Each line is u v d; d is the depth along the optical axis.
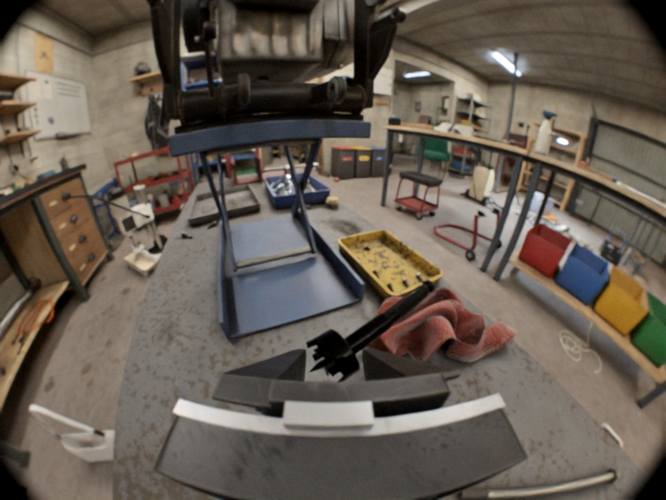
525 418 0.164
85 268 0.981
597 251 1.609
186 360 0.249
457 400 0.208
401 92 6.235
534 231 1.152
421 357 0.251
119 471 0.098
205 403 0.202
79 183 0.948
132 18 1.048
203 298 0.359
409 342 0.279
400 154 6.890
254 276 0.411
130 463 0.112
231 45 0.142
